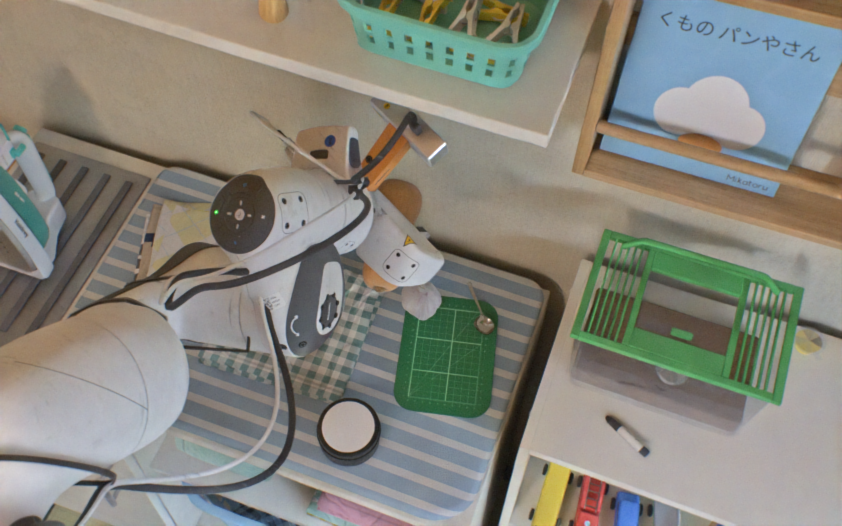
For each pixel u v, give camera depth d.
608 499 1.495
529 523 1.475
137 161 1.585
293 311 0.914
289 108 1.367
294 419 0.888
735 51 0.989
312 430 1.324
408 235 1.050
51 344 0.684
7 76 1.569
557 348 1.300
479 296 1.431
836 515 1.192
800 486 1.209
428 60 0.949
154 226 1.477
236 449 1.329
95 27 1.379
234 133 1.467
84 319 0.726
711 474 1.215
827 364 1.292
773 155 1.054
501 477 1.976
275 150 1.465
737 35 0.977
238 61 1.323
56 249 1.487
